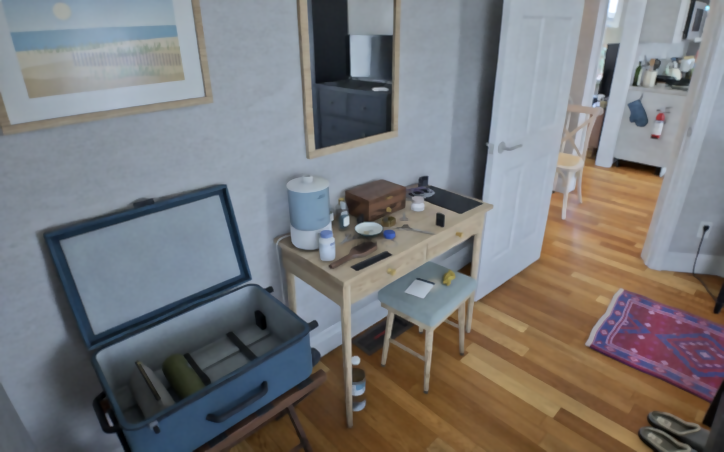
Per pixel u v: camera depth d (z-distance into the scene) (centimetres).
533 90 216.0
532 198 254.2
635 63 438.5
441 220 170.8
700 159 243.3
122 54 111.4
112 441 144.6
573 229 332.6
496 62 240.1
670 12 394.3
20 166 103.9
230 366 132.5
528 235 268.4
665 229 264.1
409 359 206.3
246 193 153.1
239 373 108.8
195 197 136.2
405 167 211.6
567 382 190.1
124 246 122.4
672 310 234.0
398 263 158.9
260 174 154.7
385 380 194.2
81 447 137.1
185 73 124.4
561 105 241.4
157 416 95.9
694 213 256.7
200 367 130.7
